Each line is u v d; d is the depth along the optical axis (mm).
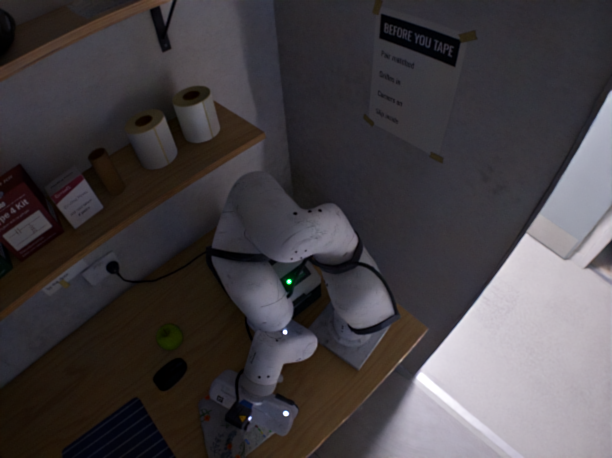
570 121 491
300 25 836
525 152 595
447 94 654
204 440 781
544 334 1771
